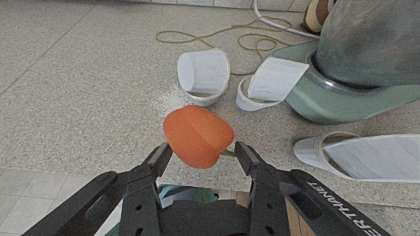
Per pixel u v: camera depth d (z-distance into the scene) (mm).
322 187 54
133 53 228
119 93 188
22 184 886
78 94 186
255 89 116
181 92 190
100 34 251
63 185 888
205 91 128
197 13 292
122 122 168
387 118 177
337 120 138
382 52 86
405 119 177
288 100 168
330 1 201
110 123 167
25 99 181
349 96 146
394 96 147
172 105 180
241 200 610
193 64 96
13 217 805
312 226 52
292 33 263
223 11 298
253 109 166
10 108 174
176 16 285
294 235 273
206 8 302
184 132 90
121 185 61
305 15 240
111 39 244
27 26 258
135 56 224
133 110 176
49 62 214
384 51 85
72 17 275
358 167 88
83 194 51
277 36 258
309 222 53
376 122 174
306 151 131
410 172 70
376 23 79
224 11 298
